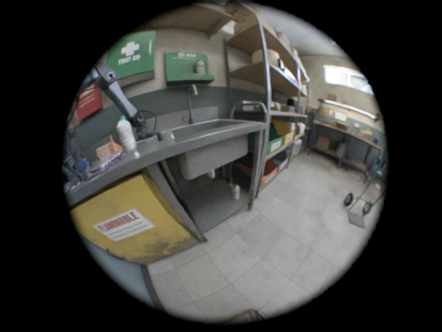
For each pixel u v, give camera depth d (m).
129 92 0.345
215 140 0.339
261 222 0.802
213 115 0.804
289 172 1.416
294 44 0.765
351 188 0.752
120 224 0.210
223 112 0.872
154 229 0.331
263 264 0.457
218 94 0.759
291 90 1.047
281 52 0.528
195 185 1.010
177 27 0.217
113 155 0.202
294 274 0.302
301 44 0.666
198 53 0.466
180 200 0.957
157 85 0.448
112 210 0.183
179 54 0.390
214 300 0.223
